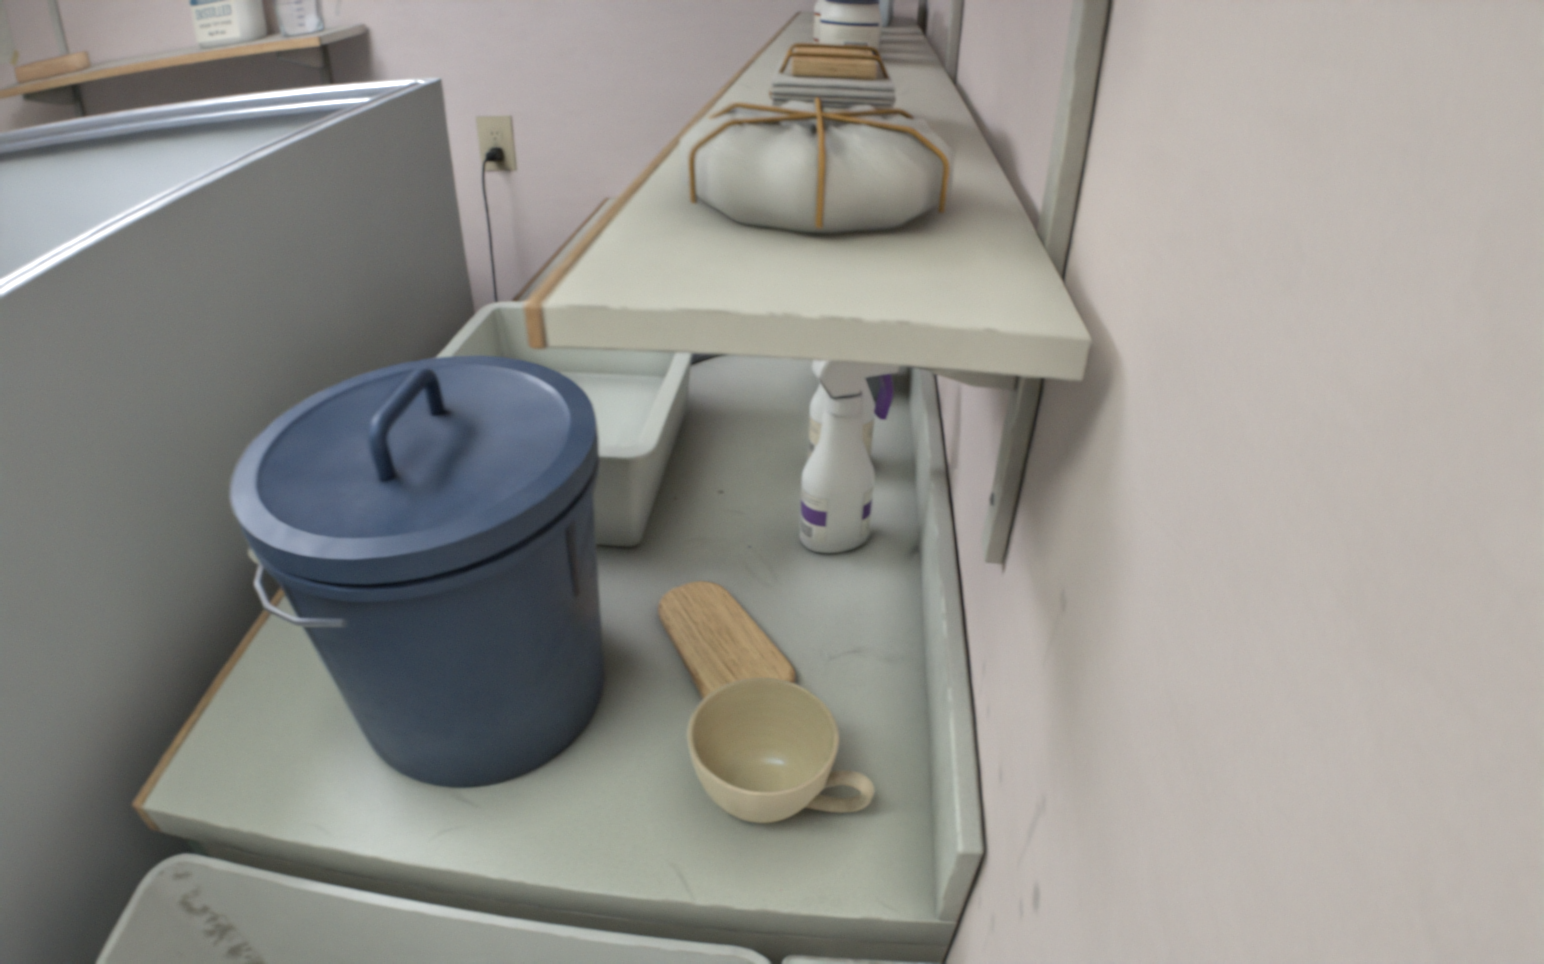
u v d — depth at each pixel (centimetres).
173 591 68.3
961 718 56.5
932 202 40.5
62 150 113.5
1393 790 13.6
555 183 176.8
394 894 58.8
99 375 57.2
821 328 31.7
